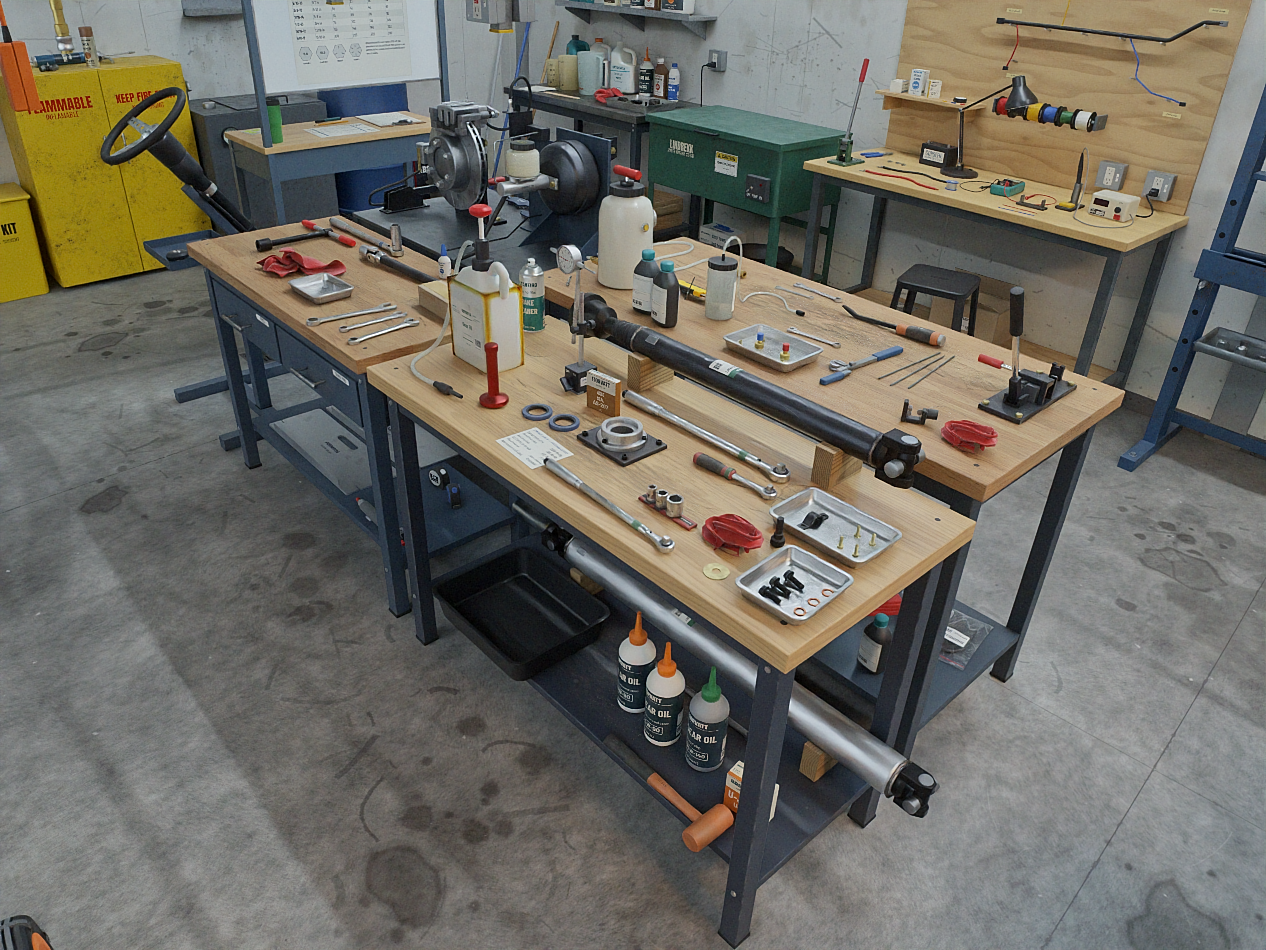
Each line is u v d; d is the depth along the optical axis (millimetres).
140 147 2831
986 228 4243
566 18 5896
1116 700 2449
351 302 2501
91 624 2572
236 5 5214
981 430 1775
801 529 1571
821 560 1495
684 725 2095
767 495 1690
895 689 1853
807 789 1946
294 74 3642
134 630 2559
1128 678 2525
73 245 4755
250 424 3258
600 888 1922
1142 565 2996
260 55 3518
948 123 4189
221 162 4960
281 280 2638
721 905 1896
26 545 2882
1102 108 3665
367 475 2974
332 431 3220
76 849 1941
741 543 1526
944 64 4105
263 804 2071
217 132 4881
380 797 2103
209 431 3567
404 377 2101
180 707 2316
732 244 5086
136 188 4855
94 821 2006
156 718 2280
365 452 3101
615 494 1699
